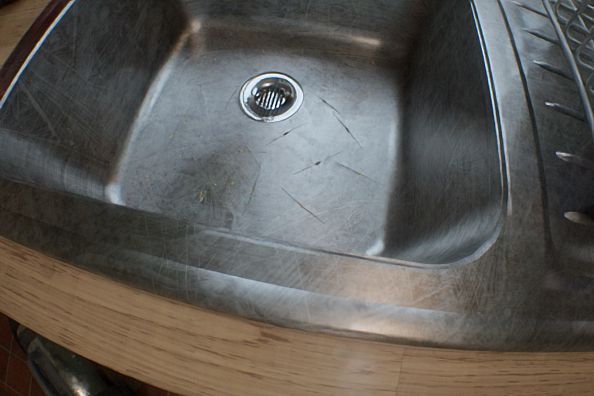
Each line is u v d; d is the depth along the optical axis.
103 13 0.258
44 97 0.217
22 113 0.198
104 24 0.265
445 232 0.207
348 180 0.336
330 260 0.137
